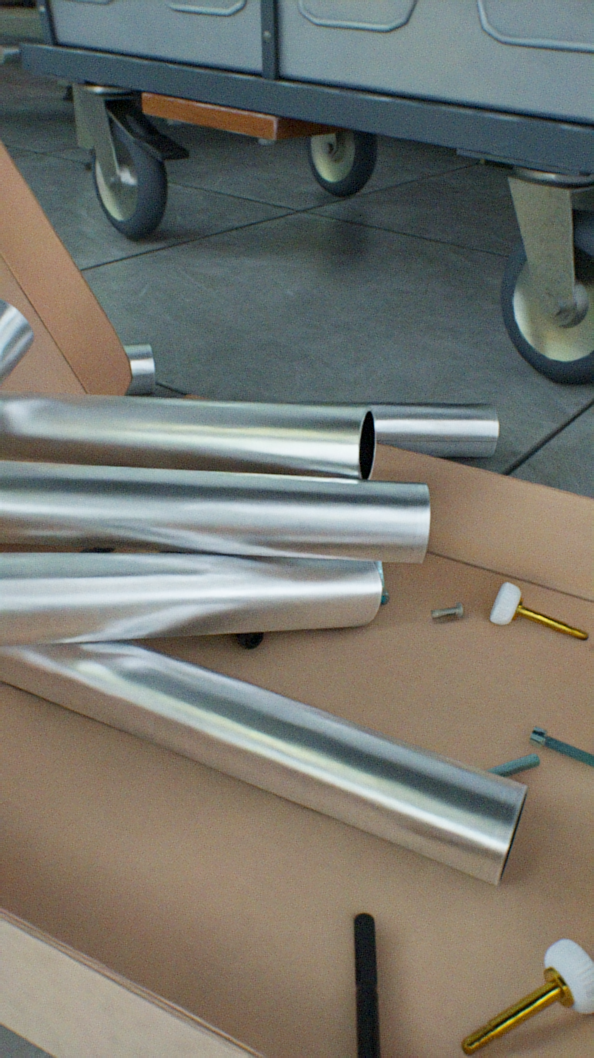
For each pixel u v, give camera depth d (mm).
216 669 456
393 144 1872
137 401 475
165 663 399
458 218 1331
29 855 358
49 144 1702
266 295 985
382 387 782
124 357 601
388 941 333
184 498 418
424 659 470
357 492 423
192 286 1001
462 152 720
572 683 459
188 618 412
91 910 338
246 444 449
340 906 344
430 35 709
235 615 425
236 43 849
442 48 707
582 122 660
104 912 338
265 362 820
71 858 357
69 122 1935
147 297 962
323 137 1367
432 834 343
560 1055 300
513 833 368
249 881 352
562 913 346
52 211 1263
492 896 351
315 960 325
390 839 357
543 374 809
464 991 318
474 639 486
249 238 1185
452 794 344
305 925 337
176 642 473
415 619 498
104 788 388
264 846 366
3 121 1909
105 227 1201
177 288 993
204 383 773
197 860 359
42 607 372
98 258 1077
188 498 418
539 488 502
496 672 463
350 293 1003
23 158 1578
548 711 440
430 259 1135
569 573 518
